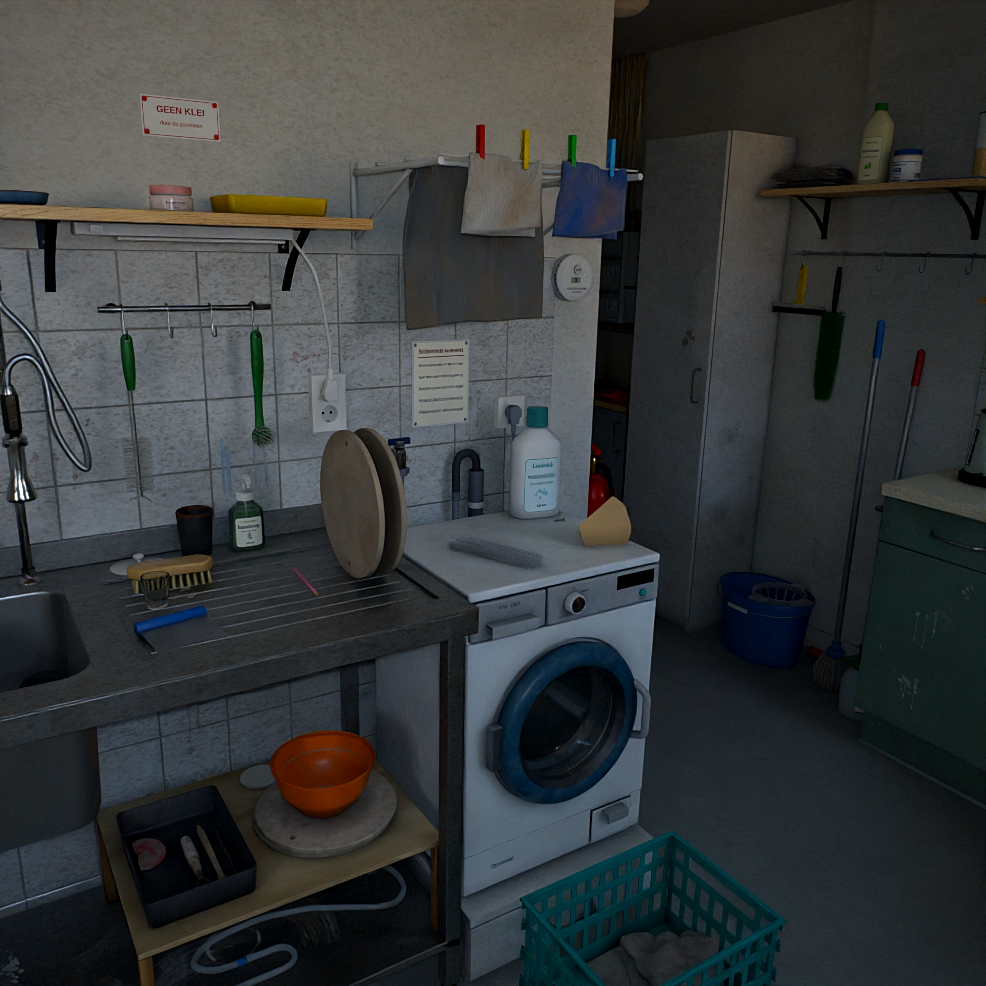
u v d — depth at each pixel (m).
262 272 1.847
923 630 2.561
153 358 1.771
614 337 4.374
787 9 3.189
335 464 1.763
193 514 1.864
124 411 1.766
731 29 3.489
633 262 4.112
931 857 2.325
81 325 1.686
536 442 2.115
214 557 1.850
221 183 1.765
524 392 2.284
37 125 1.574
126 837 1.769
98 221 1.512
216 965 1.740
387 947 1.794
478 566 1.831
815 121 3.252
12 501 1.534
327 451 1.792
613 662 1.878
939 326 2.948
